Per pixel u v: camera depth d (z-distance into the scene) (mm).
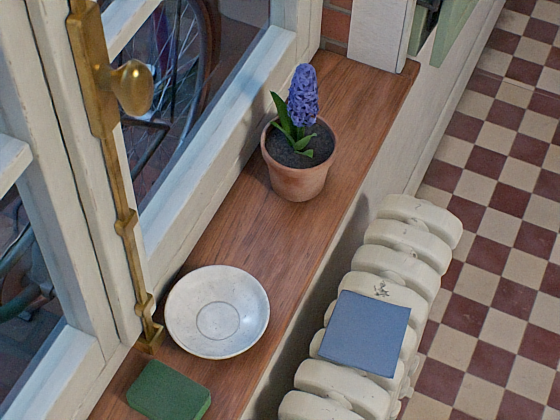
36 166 827
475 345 2213
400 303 1459
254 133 1402
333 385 1372
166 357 1221
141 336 1238
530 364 2185
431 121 2347
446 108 2496
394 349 1400
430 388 2142
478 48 2672
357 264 1528
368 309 1443
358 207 1717
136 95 764
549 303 2286
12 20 695
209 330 1229
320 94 1512
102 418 1168
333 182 1402
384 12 1455
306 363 1408
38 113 781
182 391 1158
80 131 822
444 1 1428
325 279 1660
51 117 804
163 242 1197
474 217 2440
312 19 1474
